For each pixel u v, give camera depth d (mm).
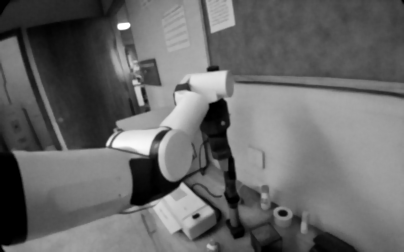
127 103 2644
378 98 428
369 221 527
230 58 779
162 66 1377
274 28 579
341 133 532
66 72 2157
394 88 375
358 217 555
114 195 223
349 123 505
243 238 723
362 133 484
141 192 247
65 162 189
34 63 2059
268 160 815
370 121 459
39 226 155
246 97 800
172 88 1360
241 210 855
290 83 594
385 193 470
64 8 2092
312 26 486
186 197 873
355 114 485
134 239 1687
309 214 657
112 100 2526
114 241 1686
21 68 3085
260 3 586
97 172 209
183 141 303
